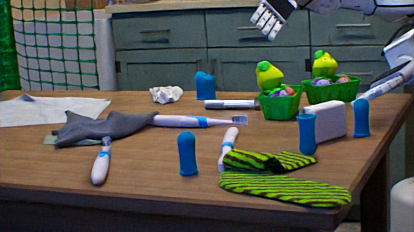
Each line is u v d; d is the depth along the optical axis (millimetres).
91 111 1633
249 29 2694
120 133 1358
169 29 2874
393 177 2635
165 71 2940
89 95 1845
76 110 1658
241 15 2735
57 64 3144
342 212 930
